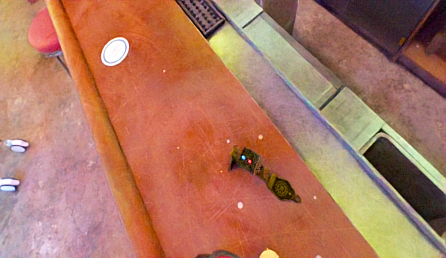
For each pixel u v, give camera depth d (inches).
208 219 17.65
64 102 82.45
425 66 60.54
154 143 21.04
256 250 16.29
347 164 18.50
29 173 73.01
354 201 17.37
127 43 26.71
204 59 23.97
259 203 17.49
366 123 29.39
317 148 19.40
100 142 20.94
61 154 73.84
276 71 22.80
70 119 78.91
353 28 74.35
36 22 53.29
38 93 86.41
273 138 19.34
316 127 20.14
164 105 22.52
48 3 31.38
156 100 22.92
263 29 38.44
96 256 59.54
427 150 56.44
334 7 77.41
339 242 15.65
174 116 21.83
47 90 86.25
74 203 66.40
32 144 77.37
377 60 68.39
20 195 70.40
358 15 68.58
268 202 17.41
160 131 21.43
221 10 27.11
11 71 93.95
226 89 22.06
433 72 59.53
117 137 21.96
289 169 18.12
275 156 18.71
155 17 27.84
